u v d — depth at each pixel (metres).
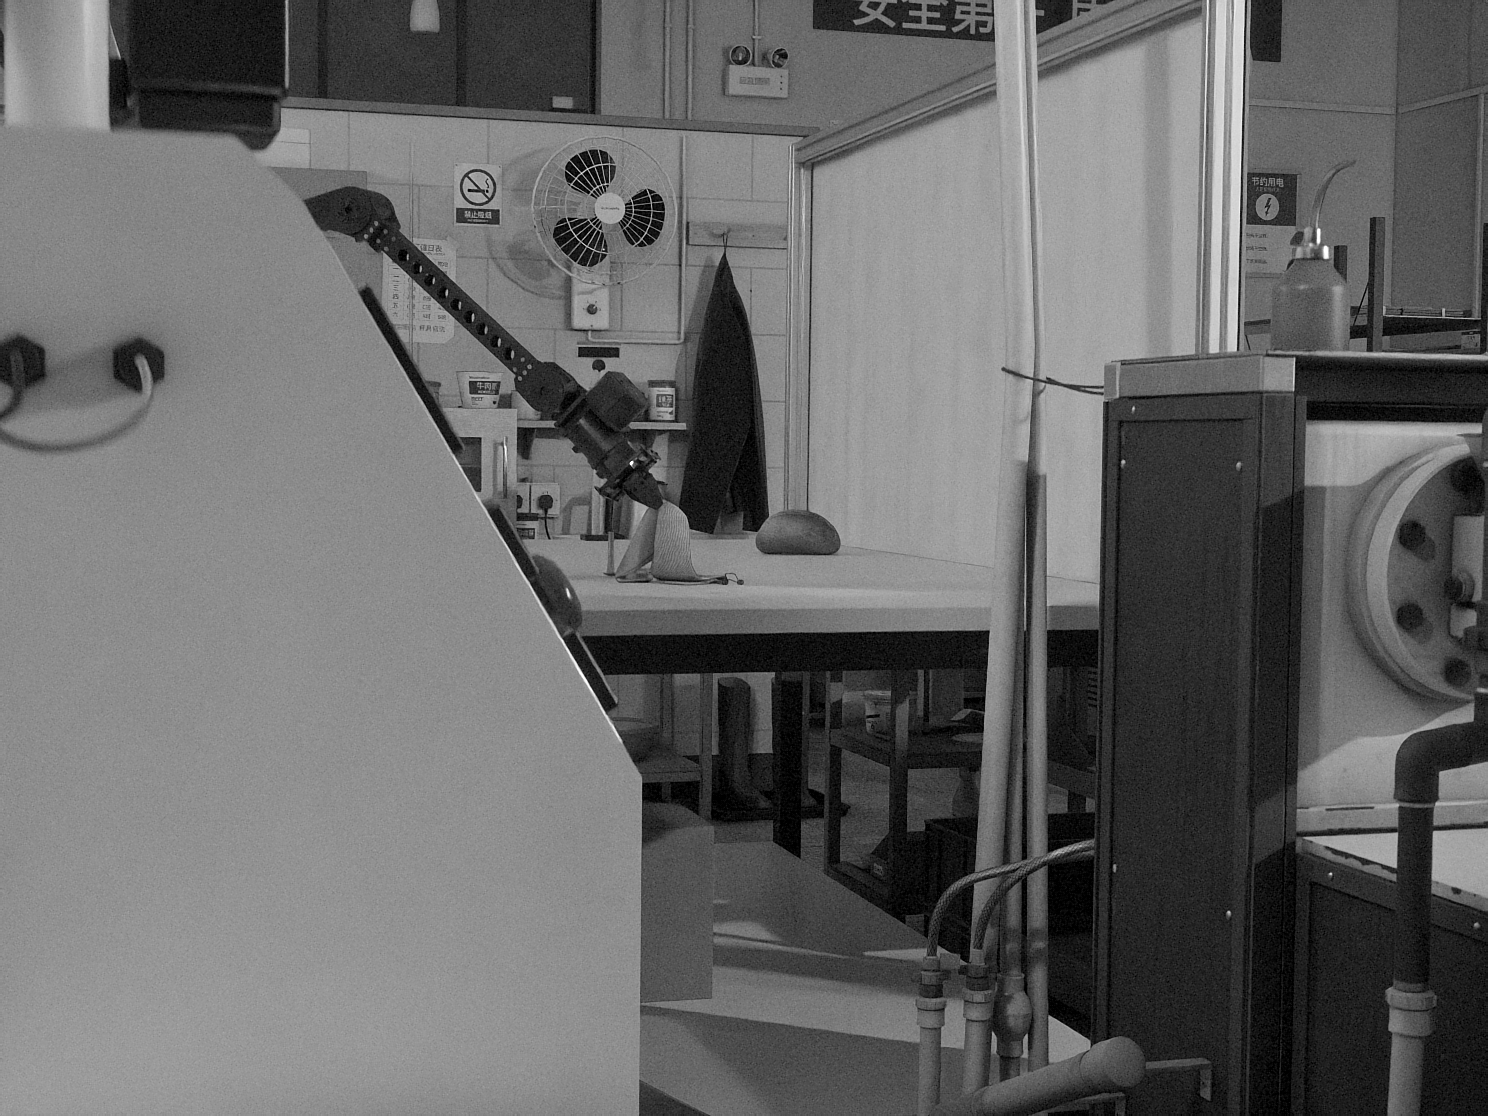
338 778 0.804
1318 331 2.198
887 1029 3.128
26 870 0.773
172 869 0.788
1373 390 2.414
